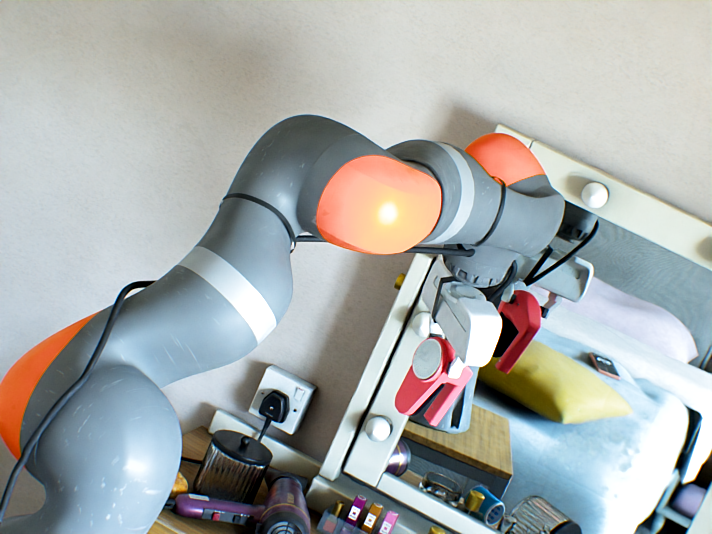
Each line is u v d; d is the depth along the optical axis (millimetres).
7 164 3329
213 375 3255
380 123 3115
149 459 2113
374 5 3096
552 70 3019
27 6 3284
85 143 3279
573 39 3003
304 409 3187
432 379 2730
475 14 3047
